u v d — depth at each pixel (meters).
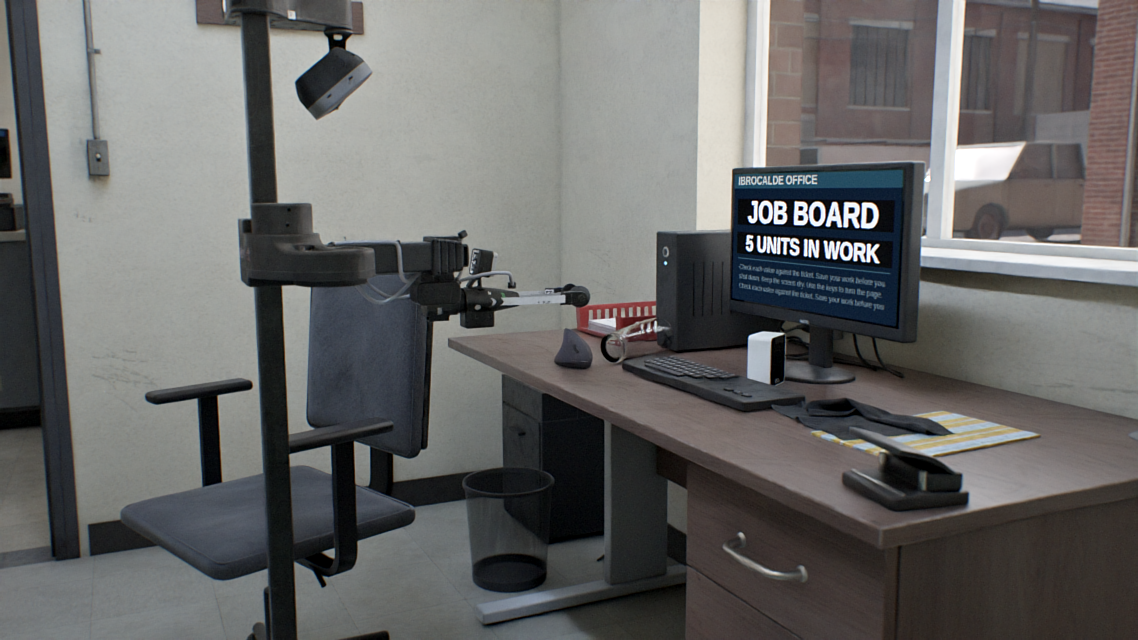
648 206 2.880
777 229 1.922
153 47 2.825
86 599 2.612
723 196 2.674
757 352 1.756
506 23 3.277
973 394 1.700
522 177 3.372
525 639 2.363
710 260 2.138
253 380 3.065
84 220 2.805
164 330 2.934
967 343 1.824
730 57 2.627
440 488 3.380
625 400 1.660
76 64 2.747
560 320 3.506
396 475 3.311
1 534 3.110
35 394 4.454
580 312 2.458
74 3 2.727
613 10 3.001
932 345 1.903
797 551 1.198
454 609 2.533
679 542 2.827
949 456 1.309
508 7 3.273
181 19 2.848
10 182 7.492
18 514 3.301
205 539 1.781
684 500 2.798
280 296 1.451
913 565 1.075
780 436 1.416
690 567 1.435
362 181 3.134
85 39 2.749
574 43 3.264
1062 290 1.635
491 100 3.288
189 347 2.971
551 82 3.374
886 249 1.653
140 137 2.840
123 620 2.483
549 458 2.938
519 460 3.091
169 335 2.942
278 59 2.977
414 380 1.965
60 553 2.880
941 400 1.653
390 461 2.156
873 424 1.456
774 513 1.236
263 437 1.472
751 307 2.019
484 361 2.142
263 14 1.391
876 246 1.674
